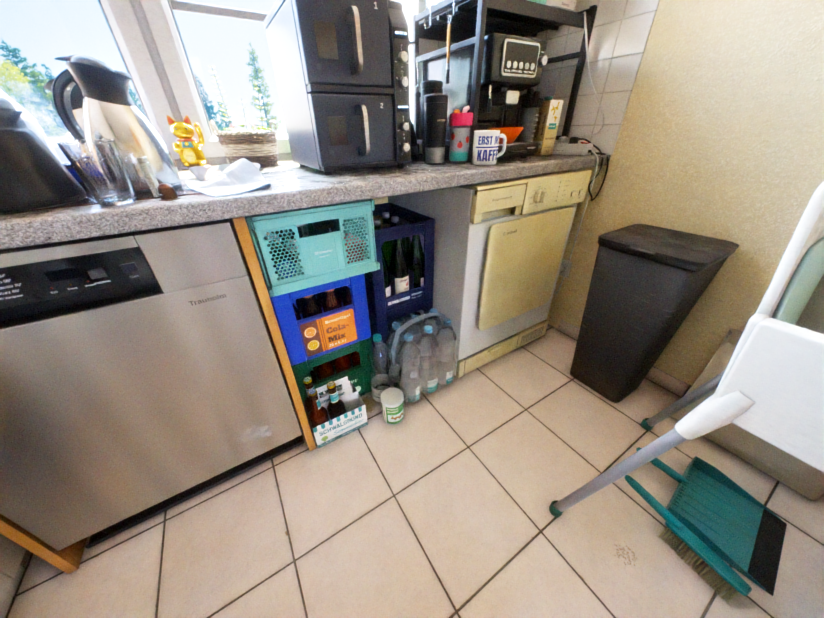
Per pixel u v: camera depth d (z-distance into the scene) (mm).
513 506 881
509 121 1129
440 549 795
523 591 721
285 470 989
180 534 840
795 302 510
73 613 709
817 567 751
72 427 632
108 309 576
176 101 1042
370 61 754
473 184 916
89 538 838
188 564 781
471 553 787
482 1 844
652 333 983
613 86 1109
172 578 758
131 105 597
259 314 736
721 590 705
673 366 1209
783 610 687
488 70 927
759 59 819
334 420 1032
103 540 830
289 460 1019
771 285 451
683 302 923
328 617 690
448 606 701
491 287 1121
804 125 789
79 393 612
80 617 702
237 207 597
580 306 1480
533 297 1312
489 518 855
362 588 732
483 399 1227
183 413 745
